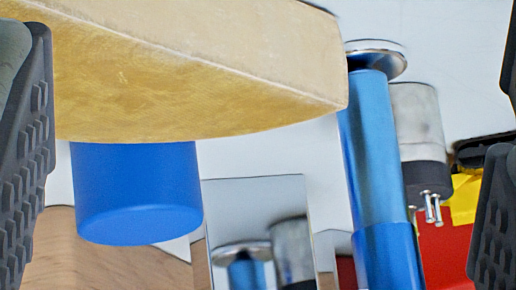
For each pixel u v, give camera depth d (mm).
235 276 515
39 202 144
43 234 530
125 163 434
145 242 463
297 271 520
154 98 367
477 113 496
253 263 518
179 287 616
